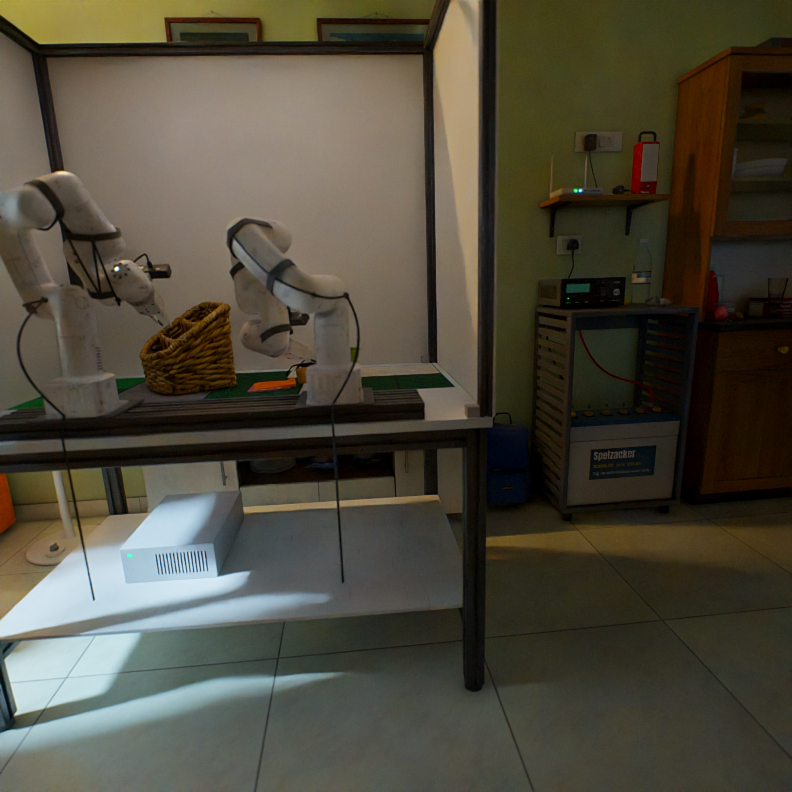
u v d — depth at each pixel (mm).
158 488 2058
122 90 1660
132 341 1845
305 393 1257
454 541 1651
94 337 1129
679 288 2353
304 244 1816
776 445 2275
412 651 1497
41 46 1588
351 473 2199
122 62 1642
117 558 1614
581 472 2196
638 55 2230
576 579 1821
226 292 1832
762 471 2299
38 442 1090
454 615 1651
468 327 1363
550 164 2300
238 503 1785
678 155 2305
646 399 2444
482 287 1091
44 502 2427
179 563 1472
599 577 1828
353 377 1123
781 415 2243
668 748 1160
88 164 1702
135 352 1855
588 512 2328
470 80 1203
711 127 2090
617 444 2182
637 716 1248
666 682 1349
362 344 1915
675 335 2402
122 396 1515
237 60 1667
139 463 1129
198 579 1485
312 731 1239
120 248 1162
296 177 1764
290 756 1175
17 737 1245
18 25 1983
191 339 1484
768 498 2396
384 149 1766
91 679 1427
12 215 1000
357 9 2085
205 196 1754
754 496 2386
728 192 2086
